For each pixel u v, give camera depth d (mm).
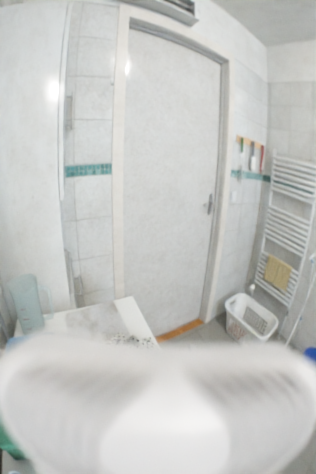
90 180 1032
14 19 359
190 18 931
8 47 387
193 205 1528
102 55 861
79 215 1052
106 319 668
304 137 1261
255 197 1785
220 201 1569
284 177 1537
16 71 433
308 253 1349
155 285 1555
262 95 1504
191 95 1267
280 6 778
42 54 460
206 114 1368
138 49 1010
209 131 1421
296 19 807
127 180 1225
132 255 1384
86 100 901
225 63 1266
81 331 602
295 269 1489
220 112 1414
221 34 1146
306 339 1330
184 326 1858
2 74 409
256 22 1088
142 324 669
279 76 1362
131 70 1035
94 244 1139
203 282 1834
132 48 992
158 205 1379
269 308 1794
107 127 997
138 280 1464
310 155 1236
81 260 1124
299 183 1387
